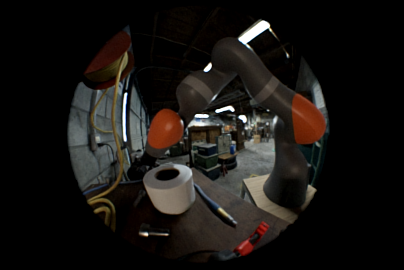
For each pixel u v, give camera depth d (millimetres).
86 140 186
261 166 1624
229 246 55
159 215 132
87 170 158
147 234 65
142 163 305
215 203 167
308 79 495
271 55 767
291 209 113
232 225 99
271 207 168
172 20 383
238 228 88
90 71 80
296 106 129
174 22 414
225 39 135
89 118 209
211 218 129
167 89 2339
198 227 106
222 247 56
